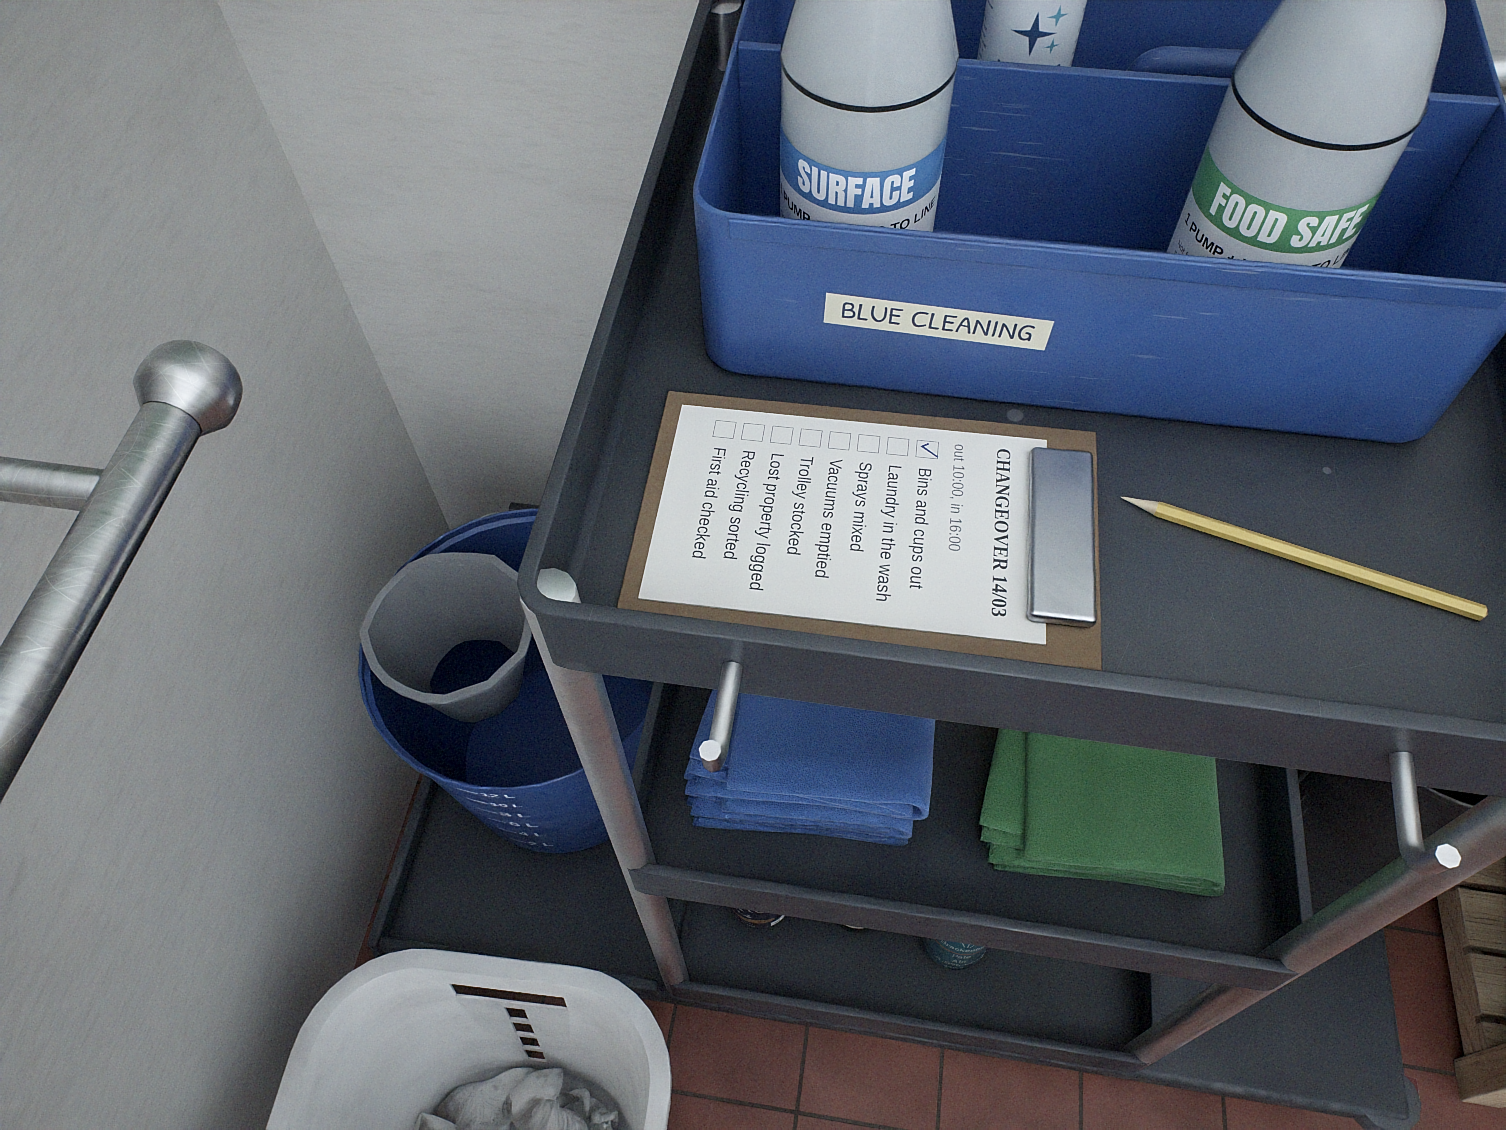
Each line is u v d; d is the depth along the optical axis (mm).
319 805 1167
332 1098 1040
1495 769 466
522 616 1070
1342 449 579
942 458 574
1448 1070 1232
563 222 970
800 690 506
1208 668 514
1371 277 492
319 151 947
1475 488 565
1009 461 572
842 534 550
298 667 1086
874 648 471
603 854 1210
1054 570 528
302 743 1114
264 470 983
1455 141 571
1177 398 573
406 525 1295
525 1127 1143
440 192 964
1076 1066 1097
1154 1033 994
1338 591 534
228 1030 1044
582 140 895
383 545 1241
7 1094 768
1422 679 509
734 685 488
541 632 503
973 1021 1111
